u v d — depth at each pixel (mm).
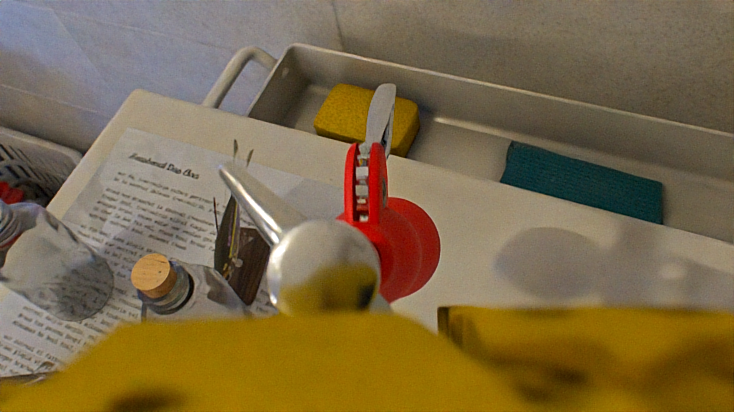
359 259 94
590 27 507
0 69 1094
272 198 100
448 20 565
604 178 530
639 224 325
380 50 638
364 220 143
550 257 323
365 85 622
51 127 1239
